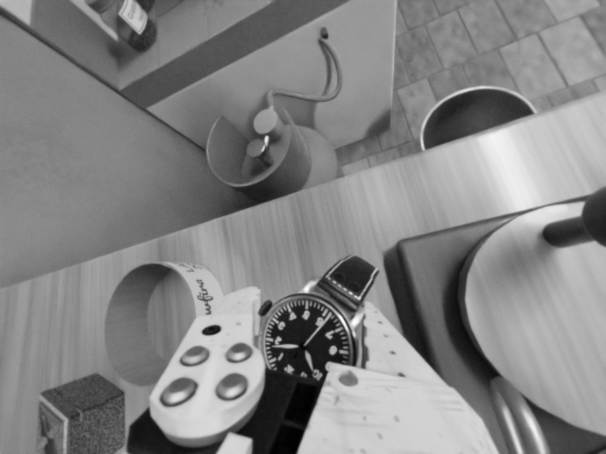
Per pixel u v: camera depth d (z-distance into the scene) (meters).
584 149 0.127
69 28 0.497
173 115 0.678
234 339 0.062
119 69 0.587
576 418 0.087
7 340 0.254
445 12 0.971
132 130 0.593
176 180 0.689
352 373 0.056
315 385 0.057
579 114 0.130
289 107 0.737
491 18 0.910
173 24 0.549
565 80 0.801
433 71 0.946
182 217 0.672
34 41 0.444
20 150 0.383
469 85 0.896
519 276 0.099
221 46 0.525
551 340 0.093
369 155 0.971
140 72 0.559
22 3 0.429
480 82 0.883
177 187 0.685
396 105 0.970
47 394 0.173
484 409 0.106
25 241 0.360
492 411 0.105
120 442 0.183
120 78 0.580
